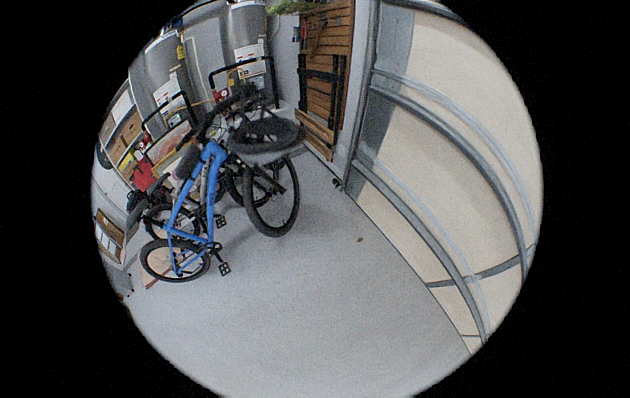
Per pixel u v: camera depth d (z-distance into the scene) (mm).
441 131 345
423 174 570
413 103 421
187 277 696
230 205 1242
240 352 453
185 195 465
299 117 1268
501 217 196
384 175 823
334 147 1234
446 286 577
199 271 778
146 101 446
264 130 500
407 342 495
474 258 357
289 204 1267
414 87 371
